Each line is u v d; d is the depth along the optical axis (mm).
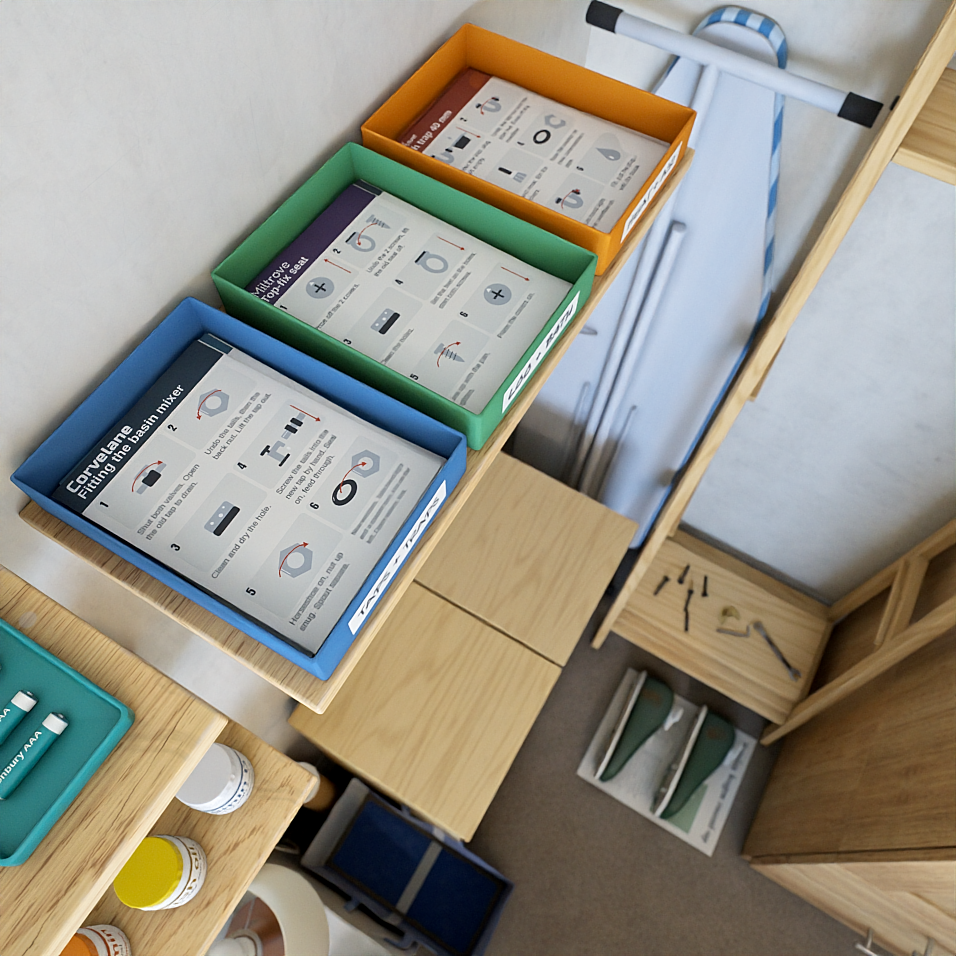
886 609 1381
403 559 487
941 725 1115
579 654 1852
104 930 585
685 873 1636
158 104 453
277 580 472
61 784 381
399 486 504
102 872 367
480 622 1271
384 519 493
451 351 557
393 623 1266
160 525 487
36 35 370
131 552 448
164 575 445
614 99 675
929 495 1354
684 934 1583
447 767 1164
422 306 576
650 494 1592
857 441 1344
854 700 1483
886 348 1157
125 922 614
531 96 700
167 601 481
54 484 505
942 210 951
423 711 1201
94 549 496
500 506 1371
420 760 1167
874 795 1203
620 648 1861
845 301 1130
